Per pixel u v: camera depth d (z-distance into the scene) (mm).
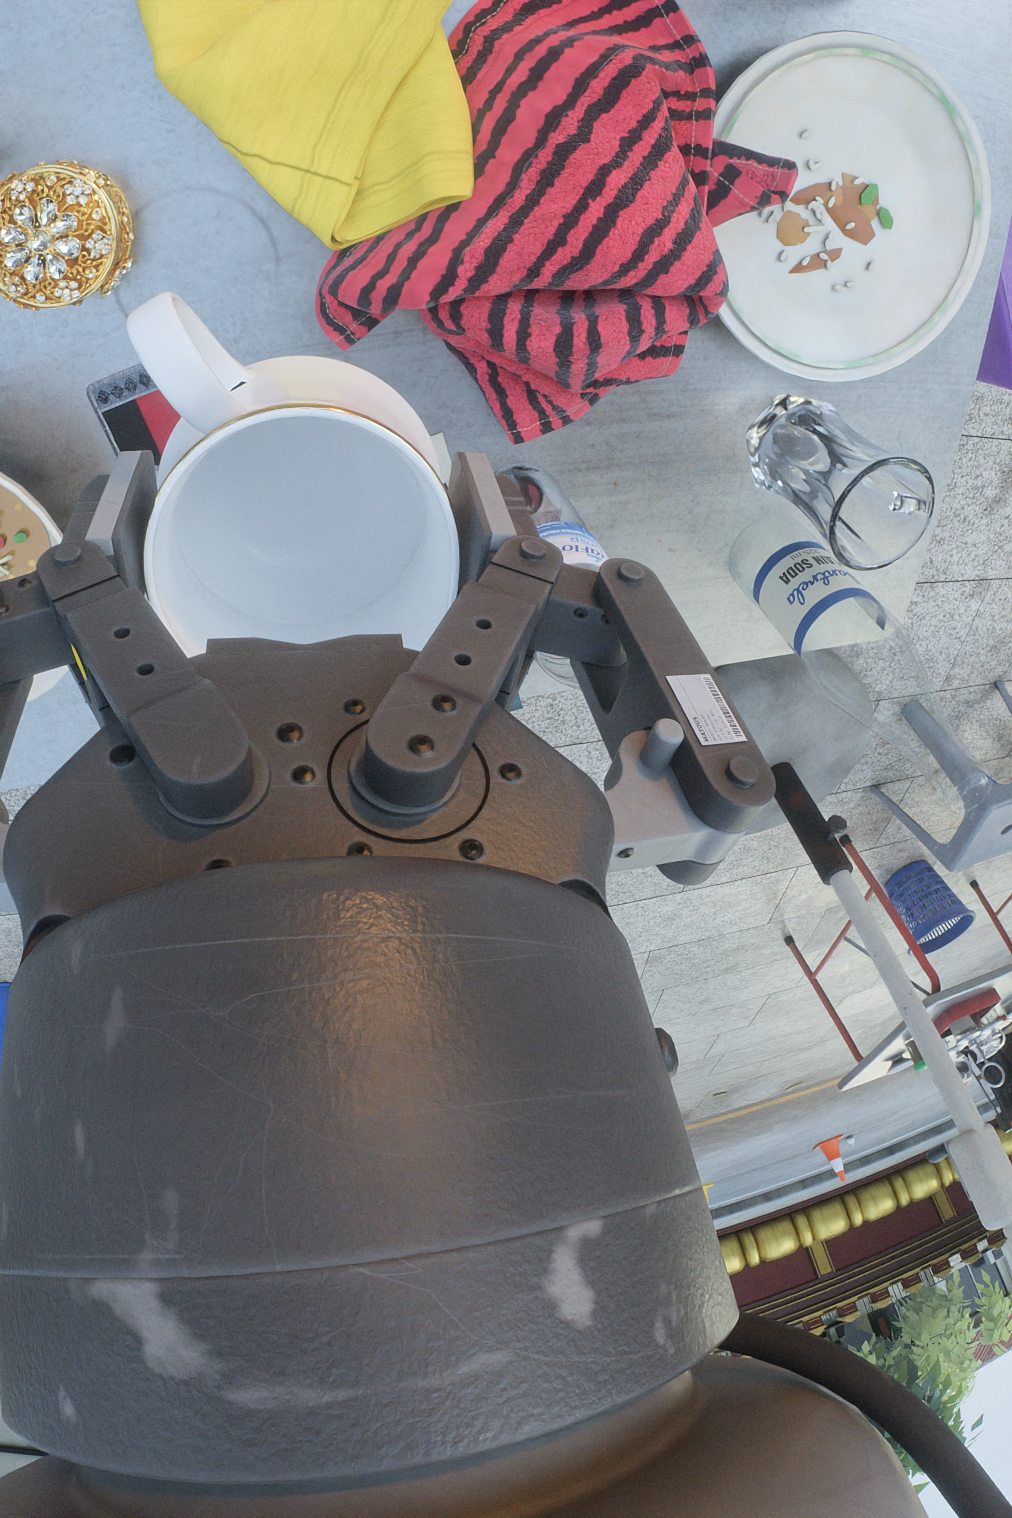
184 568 166
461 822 93
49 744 445
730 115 249
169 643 96
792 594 390
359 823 89
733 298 312
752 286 319
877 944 1031
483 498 145
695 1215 53
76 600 105
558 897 66
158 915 52
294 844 86
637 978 74
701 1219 54
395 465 207
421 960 53
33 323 272
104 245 235
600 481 400
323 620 215
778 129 265
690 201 255
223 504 202
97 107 214
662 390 366
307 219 259
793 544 407
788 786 1264
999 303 562
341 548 220
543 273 262
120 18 190
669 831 106
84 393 302
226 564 207
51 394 298
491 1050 50
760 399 379
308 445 202
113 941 52
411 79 227
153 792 86
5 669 112
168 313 114
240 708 98
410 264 266
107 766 87
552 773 101
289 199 252
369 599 218
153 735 82
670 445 391
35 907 74
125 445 326
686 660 121
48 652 115
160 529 138
